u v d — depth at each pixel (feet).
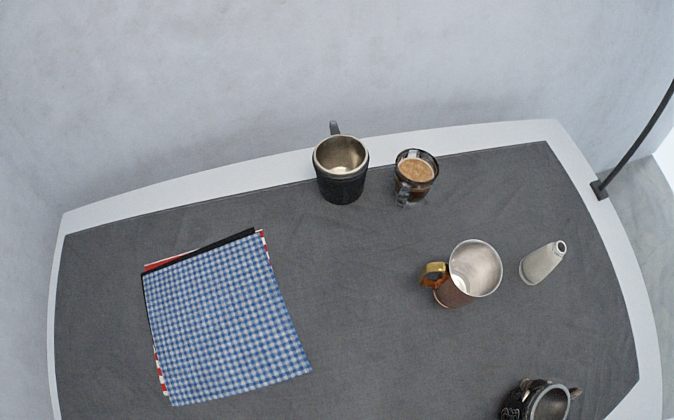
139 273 1.628
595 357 1.128
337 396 1.256
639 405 0.735
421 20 1.769
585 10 1.531
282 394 1.265
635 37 1.647
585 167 1.973
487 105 2.659
